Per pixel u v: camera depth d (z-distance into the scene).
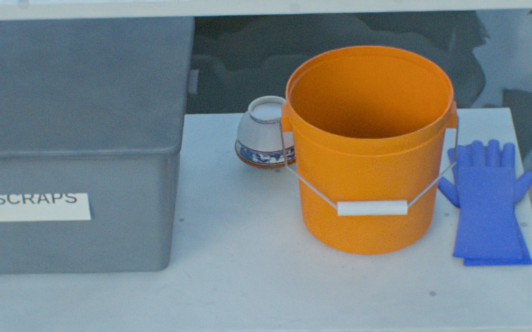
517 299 1.930
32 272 2.006
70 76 1.961
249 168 2.200
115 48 2.017
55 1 1.525
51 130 1.854
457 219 2.077
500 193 2.103
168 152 1.814
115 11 1.530
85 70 1.972
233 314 1.927
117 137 1.835
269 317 1.919
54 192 1.893
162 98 1.906
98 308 1.948
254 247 2.042
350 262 2.007
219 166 2.208
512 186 2.116
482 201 2.088
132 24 2.071
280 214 2.103
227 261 2.019
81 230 1.944
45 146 1.825
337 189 1.942
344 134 2.130
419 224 2.015
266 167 2.145
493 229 2.033
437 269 1.987
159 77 1.950
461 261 2.000
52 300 1.965
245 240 2.056
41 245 1.967
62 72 1.970
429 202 2.009
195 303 1.948
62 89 1.934
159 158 1.849
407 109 2.083
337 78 2.069
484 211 2.069
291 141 2.137
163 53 2.001
